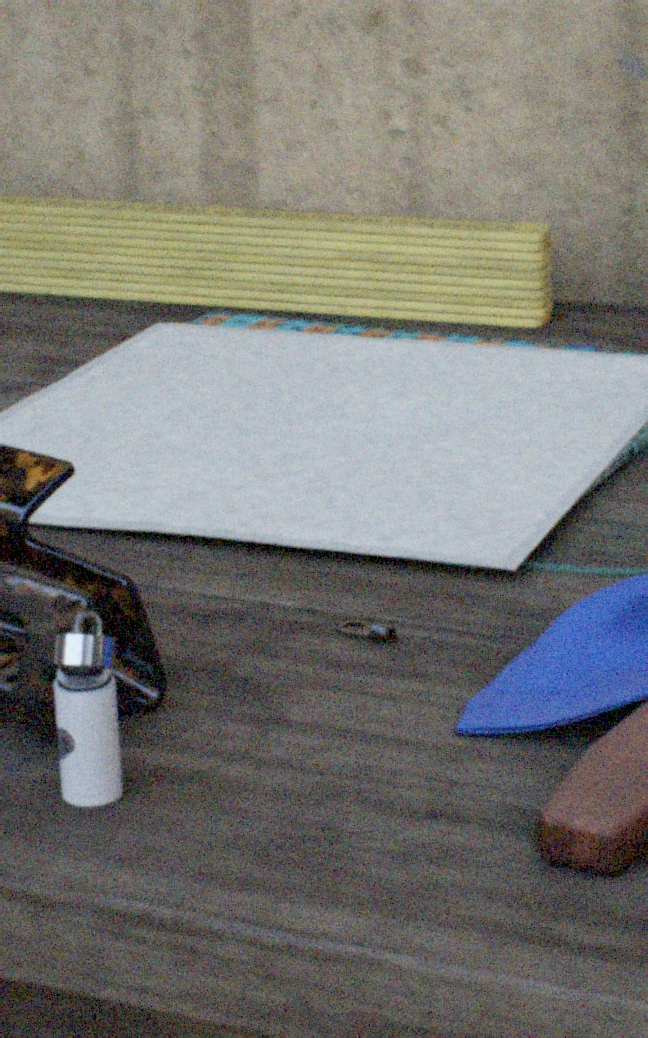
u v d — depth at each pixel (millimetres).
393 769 525
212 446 731
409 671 574
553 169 900
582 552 646
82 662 503
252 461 716
